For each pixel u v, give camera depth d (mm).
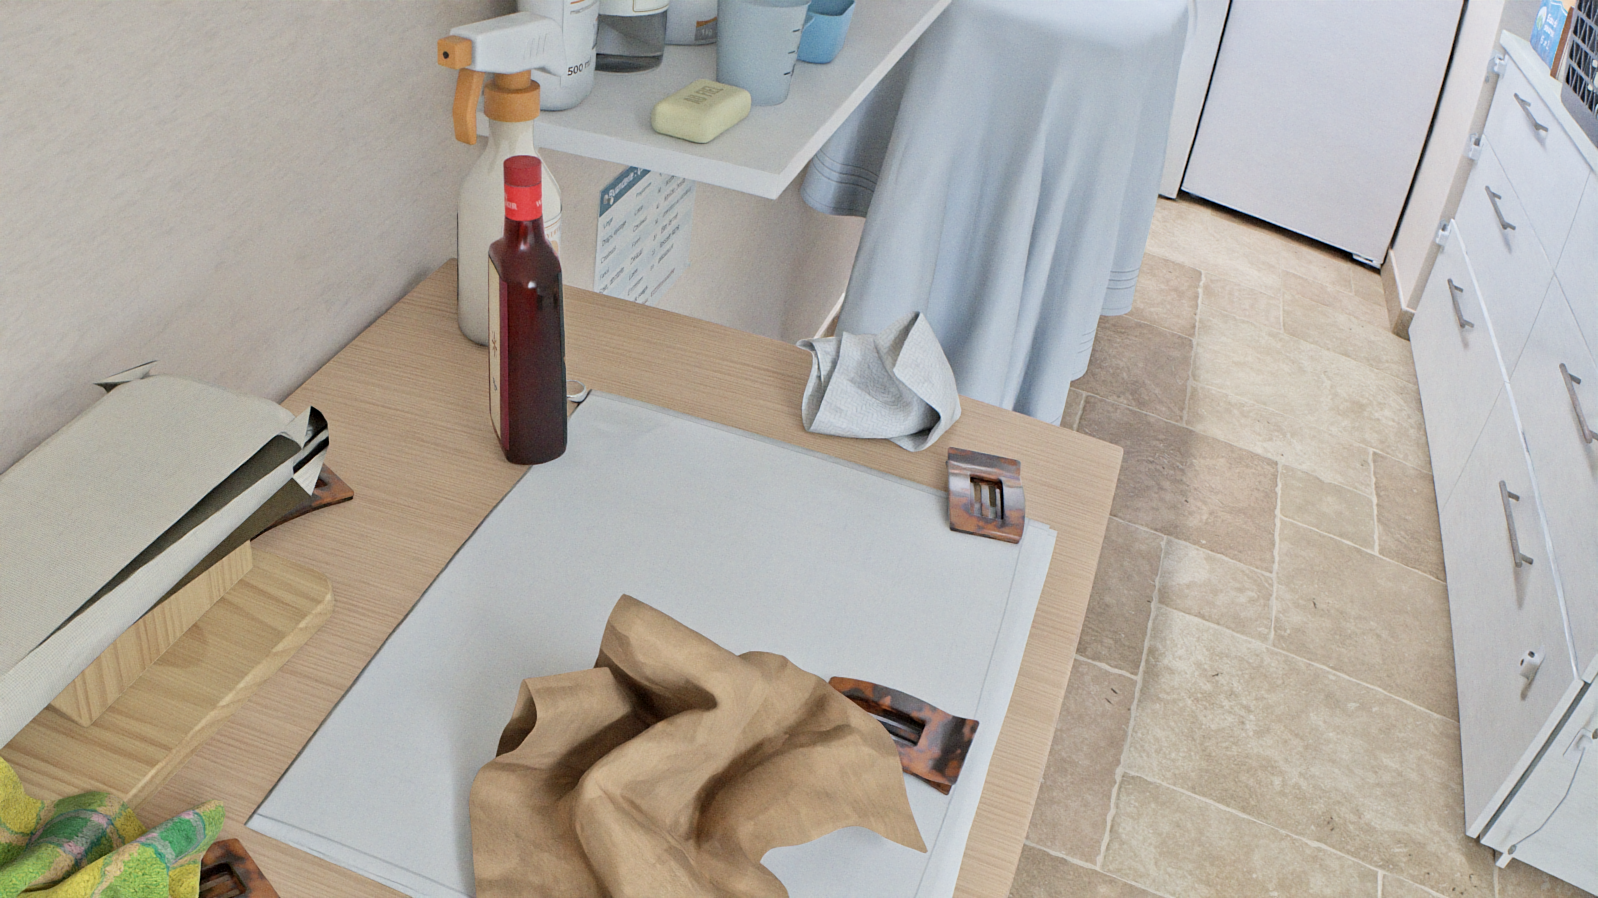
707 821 575
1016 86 1490
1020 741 628
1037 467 781
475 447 782
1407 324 2725
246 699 639
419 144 870
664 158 857
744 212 1672
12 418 622
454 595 691
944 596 695
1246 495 2264
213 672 635
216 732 628
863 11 1101
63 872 516
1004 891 569
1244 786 1790
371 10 751
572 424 796
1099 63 1435
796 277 2093
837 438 794
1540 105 1872
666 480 759
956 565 712
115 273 648
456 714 634
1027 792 607
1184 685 1924
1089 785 1788
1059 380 1763
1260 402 2492
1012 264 1612
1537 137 1890
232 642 649
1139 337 2636
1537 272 1857
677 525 731
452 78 872
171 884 550
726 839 555
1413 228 2750
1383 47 2562
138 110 610
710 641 524
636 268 1362
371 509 741
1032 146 1509
